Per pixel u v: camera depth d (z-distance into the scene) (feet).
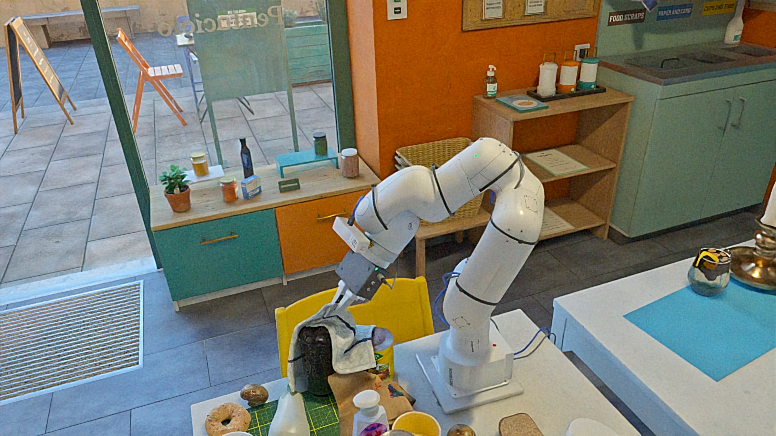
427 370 3.898
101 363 7.613
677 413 3.538
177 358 7.672
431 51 8.338
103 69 7.945
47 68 16.857
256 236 8.435
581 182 10.232
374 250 3.348
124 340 8.016
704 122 8.883
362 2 8.061
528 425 3.365
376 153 8.934
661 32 9.670
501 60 8.847
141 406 6.929
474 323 3.114
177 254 8.095
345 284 3.504
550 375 3.866
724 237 9.935
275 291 8.971
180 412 6.826
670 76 8.261
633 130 8.922
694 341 4.096
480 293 2.972
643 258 9.438
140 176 8.860
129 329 8.231
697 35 10.003
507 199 2.860
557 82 9.440
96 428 6.645
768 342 4.056
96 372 7.463
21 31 15.781
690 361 3.919
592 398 3.671
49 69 17.058
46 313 8.650
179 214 8.063
